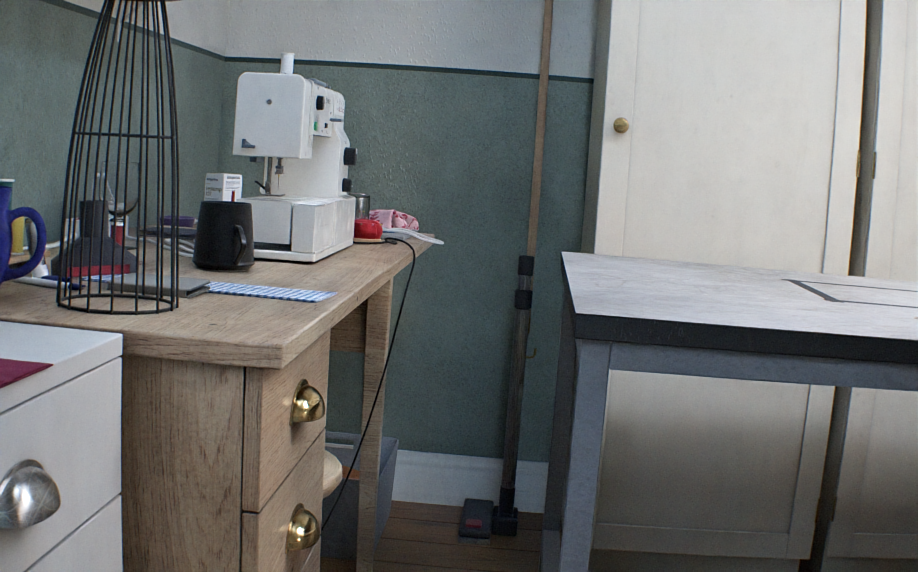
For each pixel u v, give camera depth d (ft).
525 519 9.248
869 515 7.756
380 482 7.964
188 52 8.193
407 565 7.961
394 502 9.463
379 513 8.178
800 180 7.459
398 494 9.516
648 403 7.703
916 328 4.158
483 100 9.137
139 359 3.279
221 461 3.298
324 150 6.360
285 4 9.151
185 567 3.347
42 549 2.603
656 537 7.783
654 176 7.525
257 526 3.320
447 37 9.097
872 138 7.510
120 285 4.037
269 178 5.627
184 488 3.316
